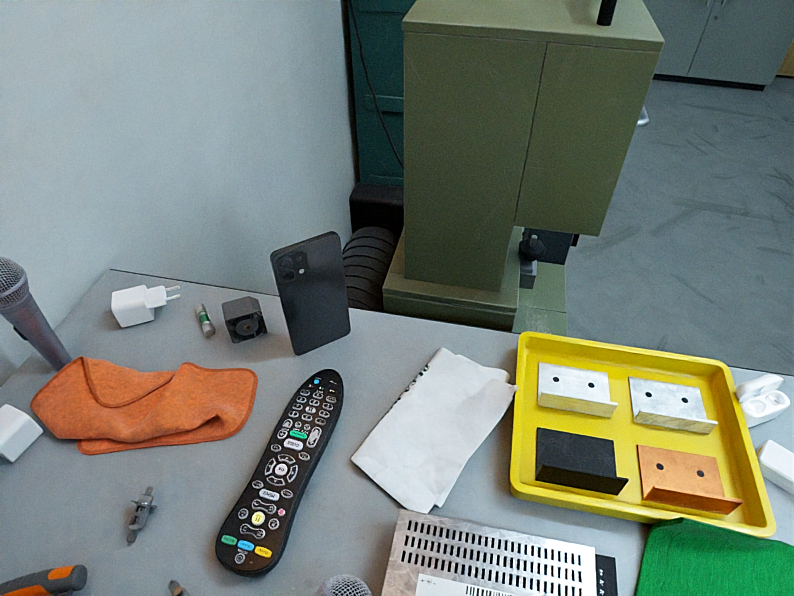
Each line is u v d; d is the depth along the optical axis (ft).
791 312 6.155
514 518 1.509
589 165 2.011
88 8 2.051
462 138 2.047
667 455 1.631
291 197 4.541
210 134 3.111
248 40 3.379
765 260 6.881
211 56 2.987
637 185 8.249
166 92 2.637
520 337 1.903
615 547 1.445
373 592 1.362
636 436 1.693
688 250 7.029
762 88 11.183
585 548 1.347
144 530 1.474
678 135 9.562
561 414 1.756
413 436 1.659
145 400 1.775
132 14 2.303
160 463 1.631
